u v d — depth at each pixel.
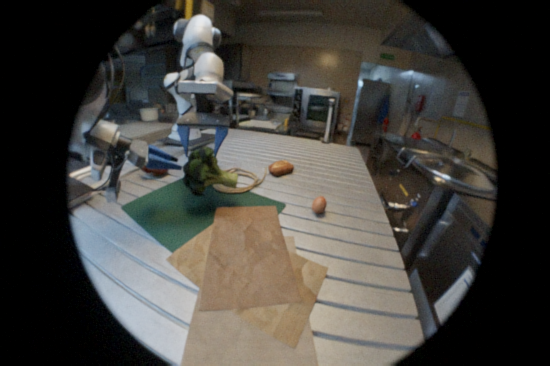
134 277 0.281
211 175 0.471
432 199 0.893
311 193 0.644
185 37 0.544
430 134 2.269
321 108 3.751
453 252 0.706
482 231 0.562
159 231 0.400
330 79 3.739
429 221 0.950
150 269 0.316
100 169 0.275
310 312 0.270
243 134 1.385
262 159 0.913
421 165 1.135
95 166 0.269
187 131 0.459
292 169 0.781
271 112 2.254
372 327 0.245
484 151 1.243
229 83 1.861
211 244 0.383
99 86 0.233
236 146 1.086
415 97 2.835
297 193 0.636
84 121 0.263
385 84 4.428
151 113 1.887
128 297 0.244
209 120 0.475
